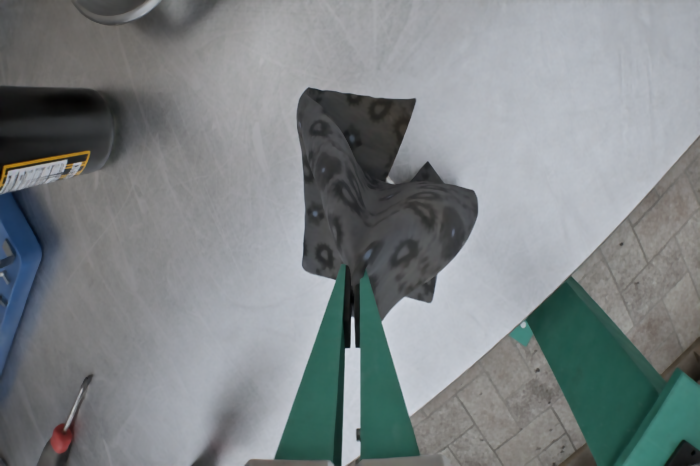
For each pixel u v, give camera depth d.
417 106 0.293
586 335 0.501
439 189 0.211
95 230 0.369
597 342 0.469
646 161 0.266
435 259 0.188
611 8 0.251
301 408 0.084
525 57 0.272
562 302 0.603
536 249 0.296
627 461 0.303
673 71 0.249
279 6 0.297
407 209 0.174
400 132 0.288
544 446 1.220
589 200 0.281
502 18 0.270
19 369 0.442
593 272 1.091
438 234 0.181
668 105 0.255
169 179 0.342
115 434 0.420
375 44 0.290
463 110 0.288
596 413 0.413
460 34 0.278
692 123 0.252
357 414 0.350
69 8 0.331
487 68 0.279
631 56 0.255
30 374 0.438
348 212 0.169
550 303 0.642
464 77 0.283
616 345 0.428
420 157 0.300
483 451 1.262
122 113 0.339
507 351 1.185
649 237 1.037
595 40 0.259
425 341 0.326
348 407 0.351
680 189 0.992
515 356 1.183
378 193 0.257
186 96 0.325
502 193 0.293
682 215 1.003
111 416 0.415
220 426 0.383
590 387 0.446
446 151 0.295
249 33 0.305
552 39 0.265
